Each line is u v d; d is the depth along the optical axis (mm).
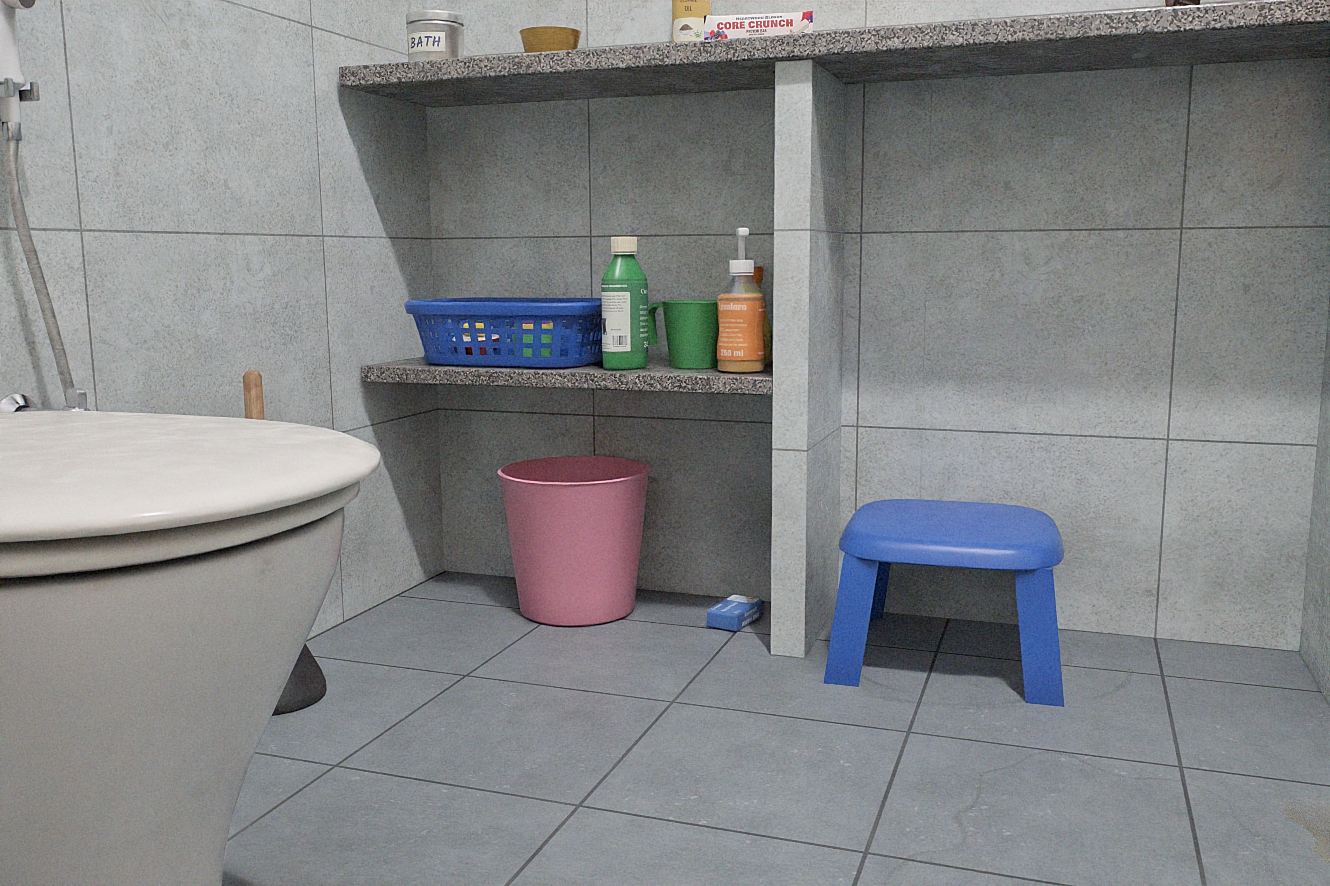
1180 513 1678
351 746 1357
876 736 1375
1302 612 1641
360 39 1792
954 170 1709
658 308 1897
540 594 1784
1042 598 1463
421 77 1678
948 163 1710
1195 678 1555
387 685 1550
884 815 1181
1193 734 1374
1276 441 1621
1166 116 1604
